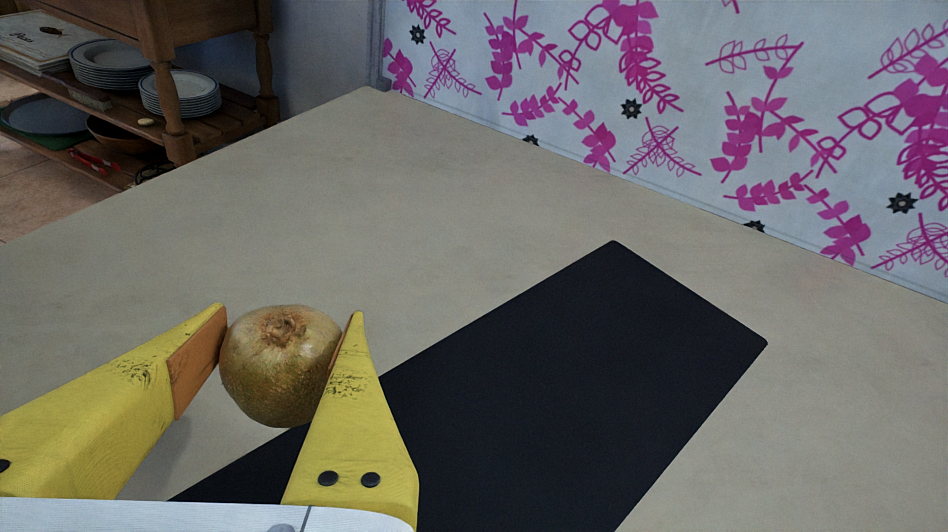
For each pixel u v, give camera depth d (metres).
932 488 0.427
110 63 1.477
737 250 0.656
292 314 0.191
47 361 0.376
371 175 0.642
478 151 0.738
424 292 0.499
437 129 0.769
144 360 0.156
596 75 0.691
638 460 0.397
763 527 0.374
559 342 0.478
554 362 0.458
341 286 0.486
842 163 0.618
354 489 0.115
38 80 1.456
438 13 0.744
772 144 0.641
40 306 0.411
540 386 0.435
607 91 0.696
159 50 1.162
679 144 0.691
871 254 0.657
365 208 0.587
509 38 0.717
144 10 1.101
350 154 0.671
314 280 0.486
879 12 0.531
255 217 0.541
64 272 0.441
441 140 0.744
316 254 0.514
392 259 0.528
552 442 0.396
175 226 0.509
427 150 0.715
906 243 0.633
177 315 0.428
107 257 0.463
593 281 0.555
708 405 0.451
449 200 0.629
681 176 0.712
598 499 0.367
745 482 0.400
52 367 0.373
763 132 0.638
